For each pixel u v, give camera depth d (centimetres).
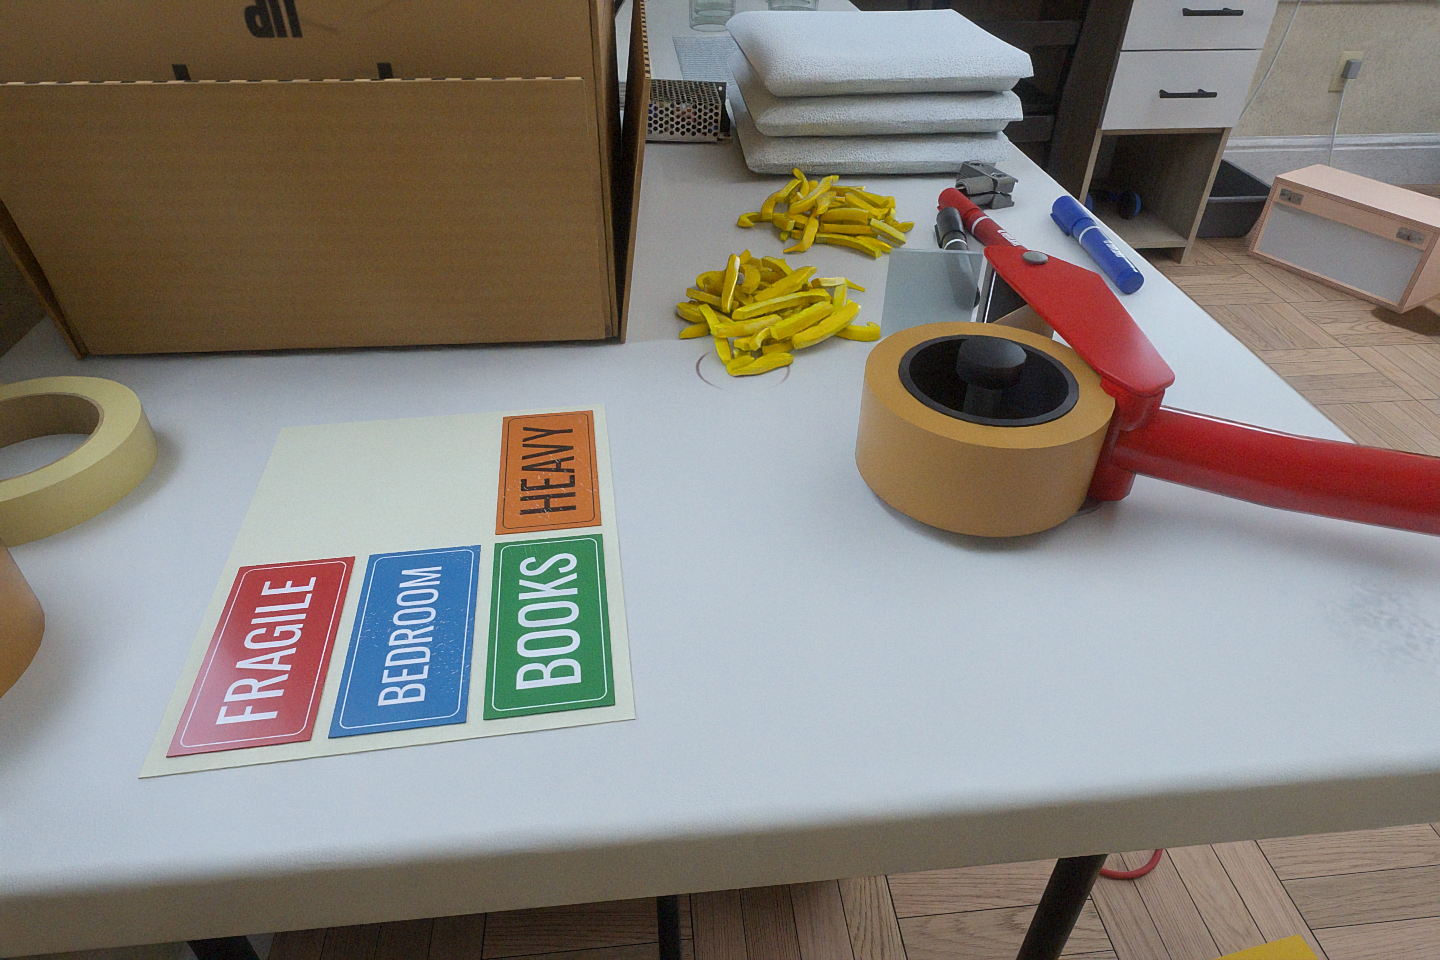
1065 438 38.2
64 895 28.5
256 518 42.2
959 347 45.1
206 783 31.1
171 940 30.6
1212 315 222.7
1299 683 35.2
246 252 49.3
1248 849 109.7
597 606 37.8
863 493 44.4
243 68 45.1
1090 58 223.2
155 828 29.7
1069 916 59.3
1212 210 254.5
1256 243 249.3
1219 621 37.8
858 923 102.0
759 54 80.1
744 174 81.1
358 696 34.0
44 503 40.4
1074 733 33.2
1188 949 100.1
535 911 102.6
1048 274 49.4
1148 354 42.5
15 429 46.6
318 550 40.5
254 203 47.4
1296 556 41.1
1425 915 103.5
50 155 44.8
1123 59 211.0
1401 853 109.6
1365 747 32.9
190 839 29.5
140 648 35.9
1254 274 242.2
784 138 79.2
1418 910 104.0
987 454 37.9
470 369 53.4
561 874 30.6
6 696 34.0
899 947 99.9
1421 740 33.1
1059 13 237.7
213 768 31.5
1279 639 37.0
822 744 32.7
